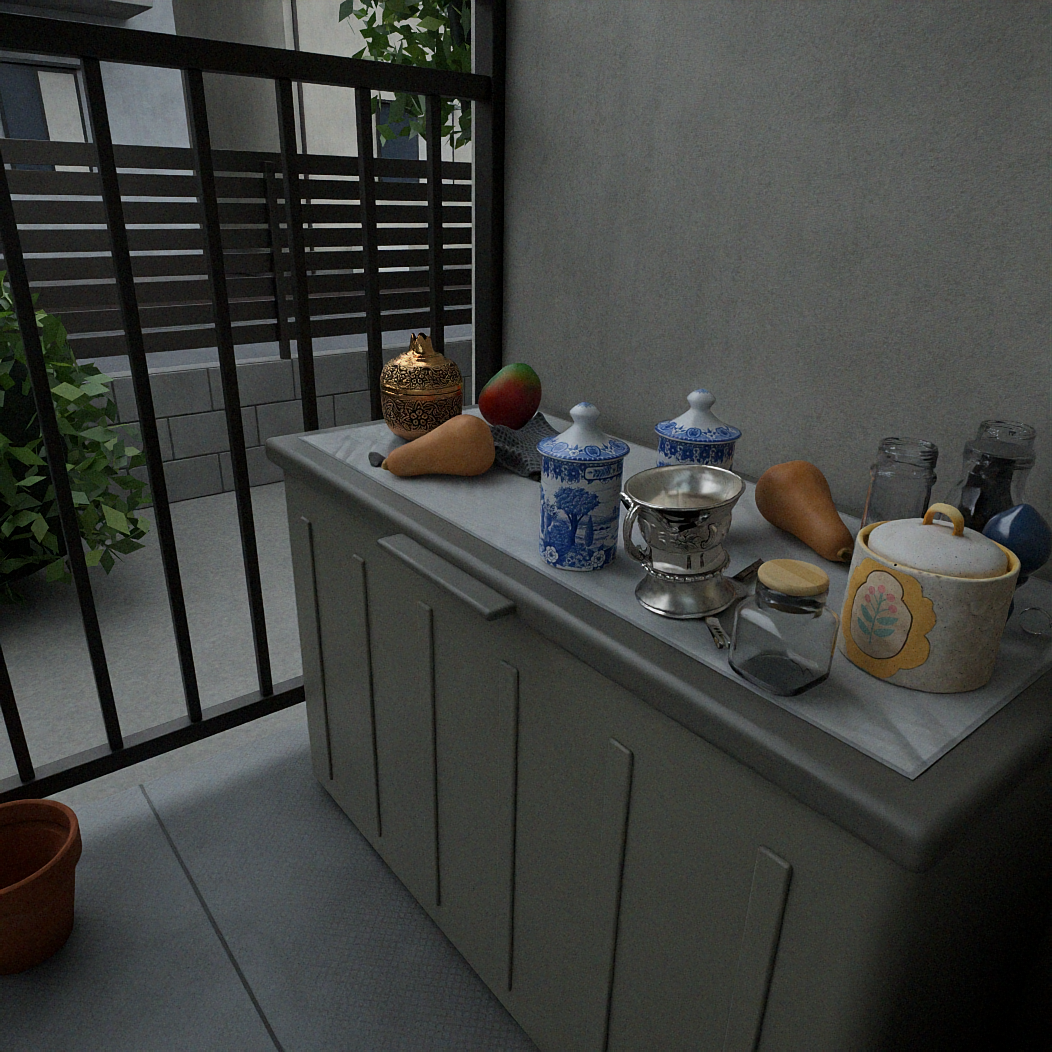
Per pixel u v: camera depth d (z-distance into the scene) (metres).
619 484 0.663
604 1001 0.694
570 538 0.662
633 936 0.646
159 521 1.028
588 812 0.656
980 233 0.700
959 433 0.751
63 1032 0.848
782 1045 0.539
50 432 0.918
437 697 0.820
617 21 0.950
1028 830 0.571
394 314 4.199
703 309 0.946
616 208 1.016
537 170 1.111
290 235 1.023
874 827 0.429
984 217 0.694
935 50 0.695
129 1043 0.840
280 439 1.001
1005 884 0.580
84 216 3.207
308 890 1.027
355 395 4.152
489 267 1.207
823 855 0.475
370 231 1.082
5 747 2.112
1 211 0.827
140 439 2.699
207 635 2.659
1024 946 0.716
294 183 1.000
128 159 3.240
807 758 0.461
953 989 0.582
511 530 0.752
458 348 4.457
